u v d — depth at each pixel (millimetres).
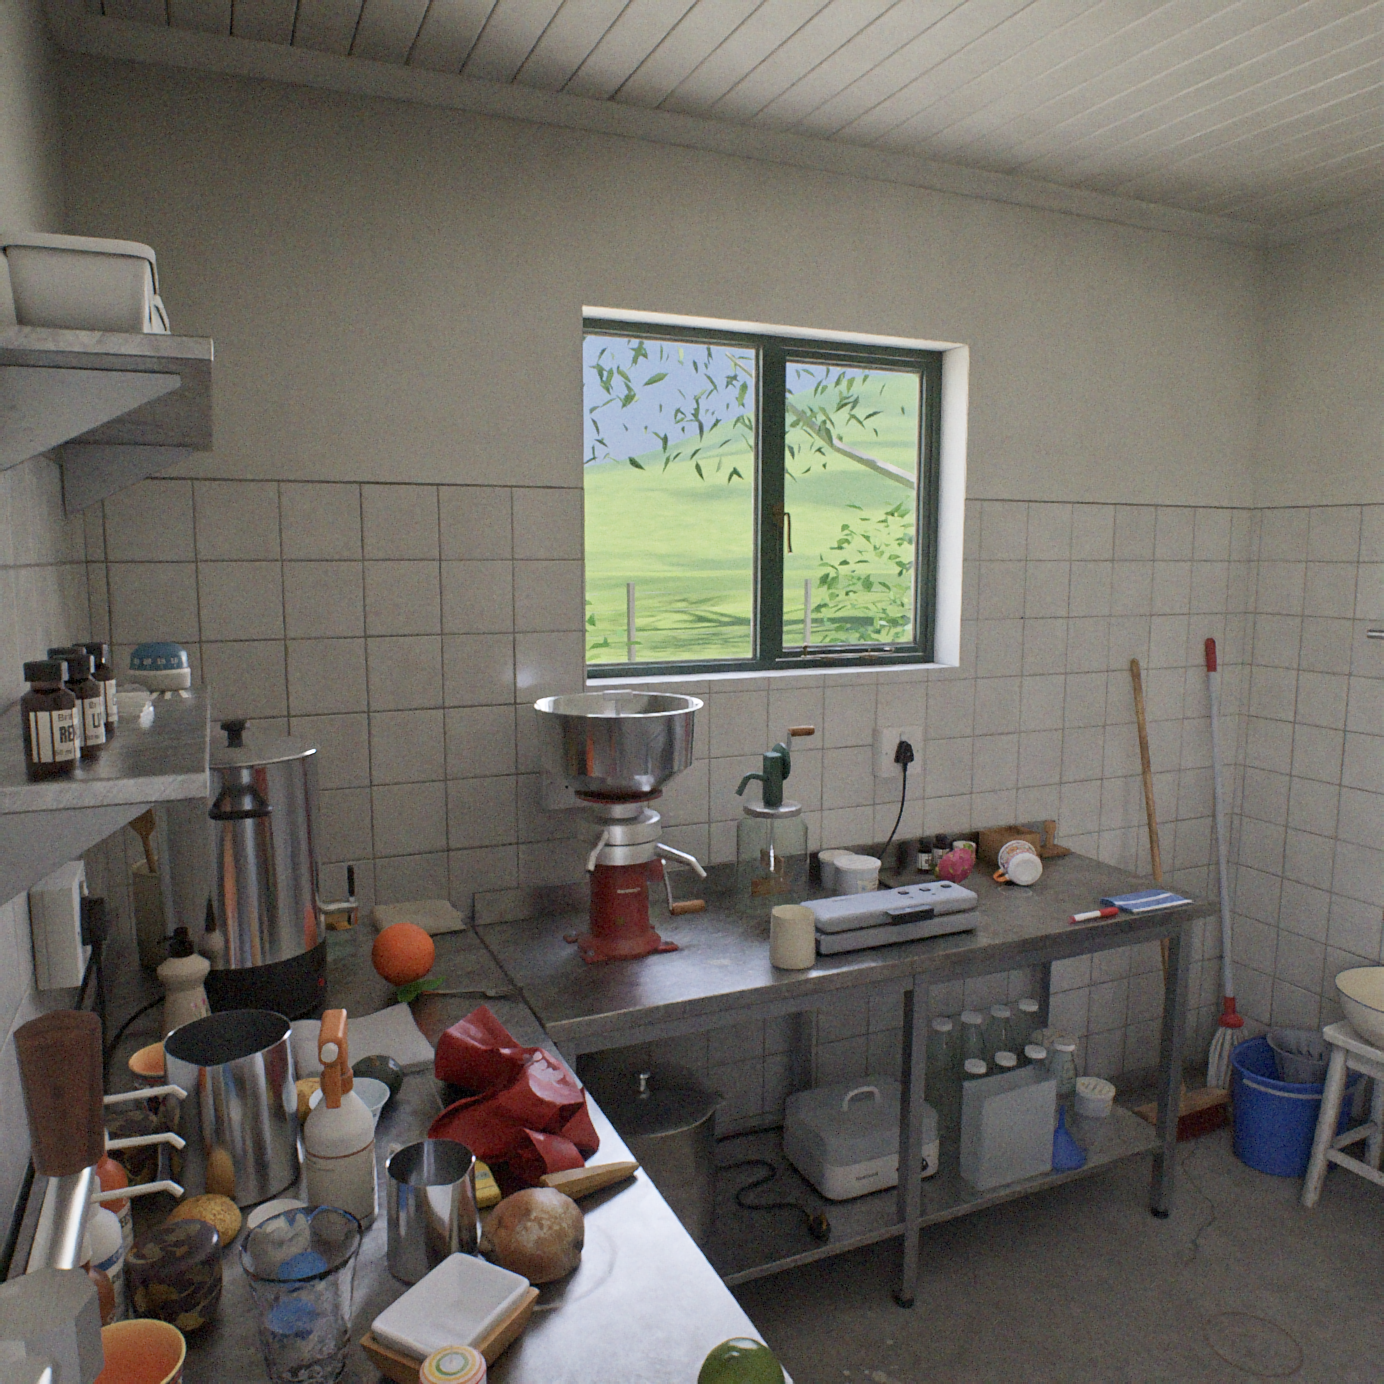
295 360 2022
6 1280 893
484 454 2188
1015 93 2107
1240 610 3133
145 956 1768
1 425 972
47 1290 238
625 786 1999
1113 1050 3134
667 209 2284
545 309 2204
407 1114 1308
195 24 1821
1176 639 3040
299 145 1979
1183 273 2896
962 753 2774
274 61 1922
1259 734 3122
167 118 1886
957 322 2616
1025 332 2703
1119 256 2798
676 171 2282
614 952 2080
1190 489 2999
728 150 2312
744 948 2143
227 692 2039
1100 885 2549
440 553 2173
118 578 1941
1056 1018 3023
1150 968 3155
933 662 2830
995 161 2480
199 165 1916
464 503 2180
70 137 1830
